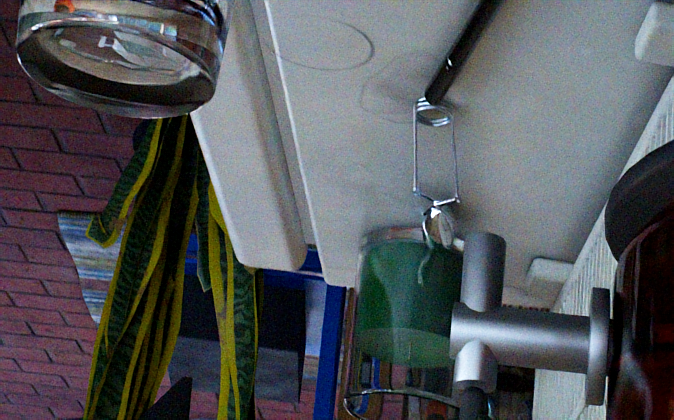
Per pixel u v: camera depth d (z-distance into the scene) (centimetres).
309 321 362.1
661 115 92.9
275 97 106.9
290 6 92.8
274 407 510.9
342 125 104.8
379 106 102.0
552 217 113.2
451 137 102.5
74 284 437.7
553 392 118.7
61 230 403.4
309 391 493.4
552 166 106.4
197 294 344.2
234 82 102.5
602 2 88.7
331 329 336.5
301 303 344.8
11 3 312.1
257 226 121.6
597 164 105.4
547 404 121.0
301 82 100.5
